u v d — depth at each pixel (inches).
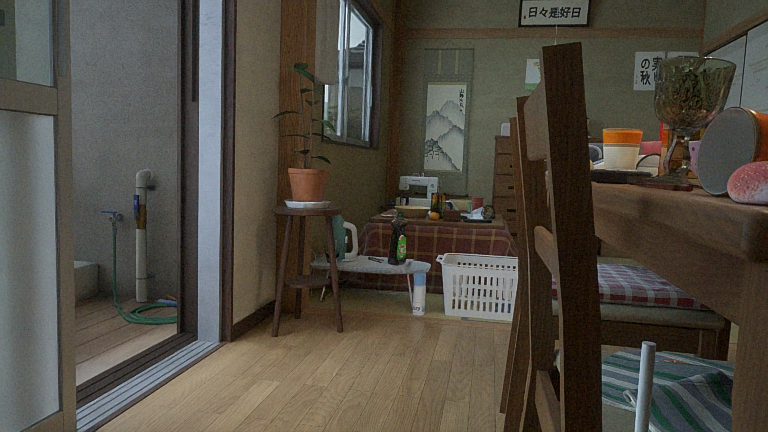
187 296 87.52
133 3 103.02
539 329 34.50
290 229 88.31
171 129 103.86
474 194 204.48
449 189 205.62
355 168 158.53
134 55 103.90
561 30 193.47
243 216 87.45
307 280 92.18
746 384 14.79
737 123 19.59
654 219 18.25
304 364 76.77
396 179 208.80
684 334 45.54
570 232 19.97
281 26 97.88
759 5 146.87
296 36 97.54
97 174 107.52
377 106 186.36
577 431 20.56
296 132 99.08
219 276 83.07
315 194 88.98
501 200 186.64
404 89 205.76
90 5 104.64
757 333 14.36
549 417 28.32
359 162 162.96
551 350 34.49
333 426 59.09
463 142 203.26
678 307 46.30
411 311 106.84
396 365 77.77
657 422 24.45
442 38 201.41
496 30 197.42
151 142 104.84
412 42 203.72
